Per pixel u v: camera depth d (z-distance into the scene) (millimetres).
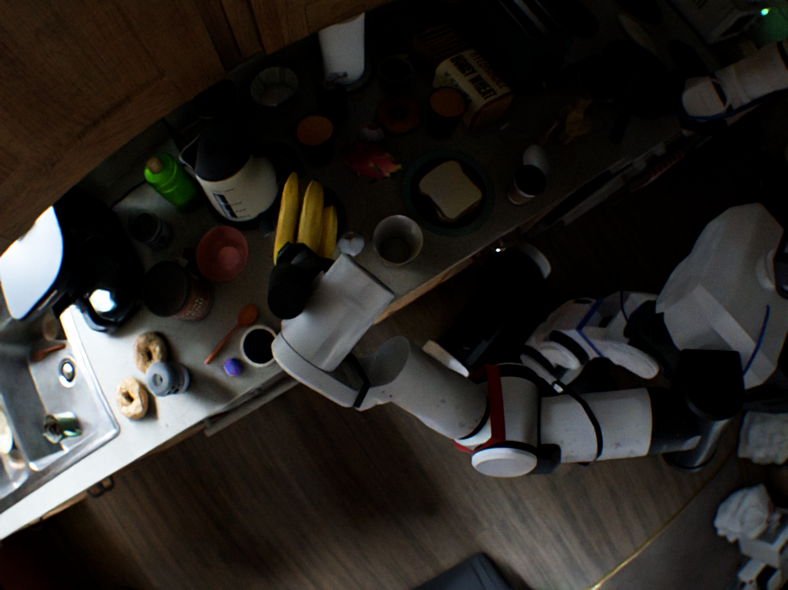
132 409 813
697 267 549
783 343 426
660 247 1934
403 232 881
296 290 387
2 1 156
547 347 1223
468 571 1560
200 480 1672
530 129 979
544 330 1468
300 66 973
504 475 506
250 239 907
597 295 1878
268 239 909
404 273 914
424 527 1698
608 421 468
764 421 1604
